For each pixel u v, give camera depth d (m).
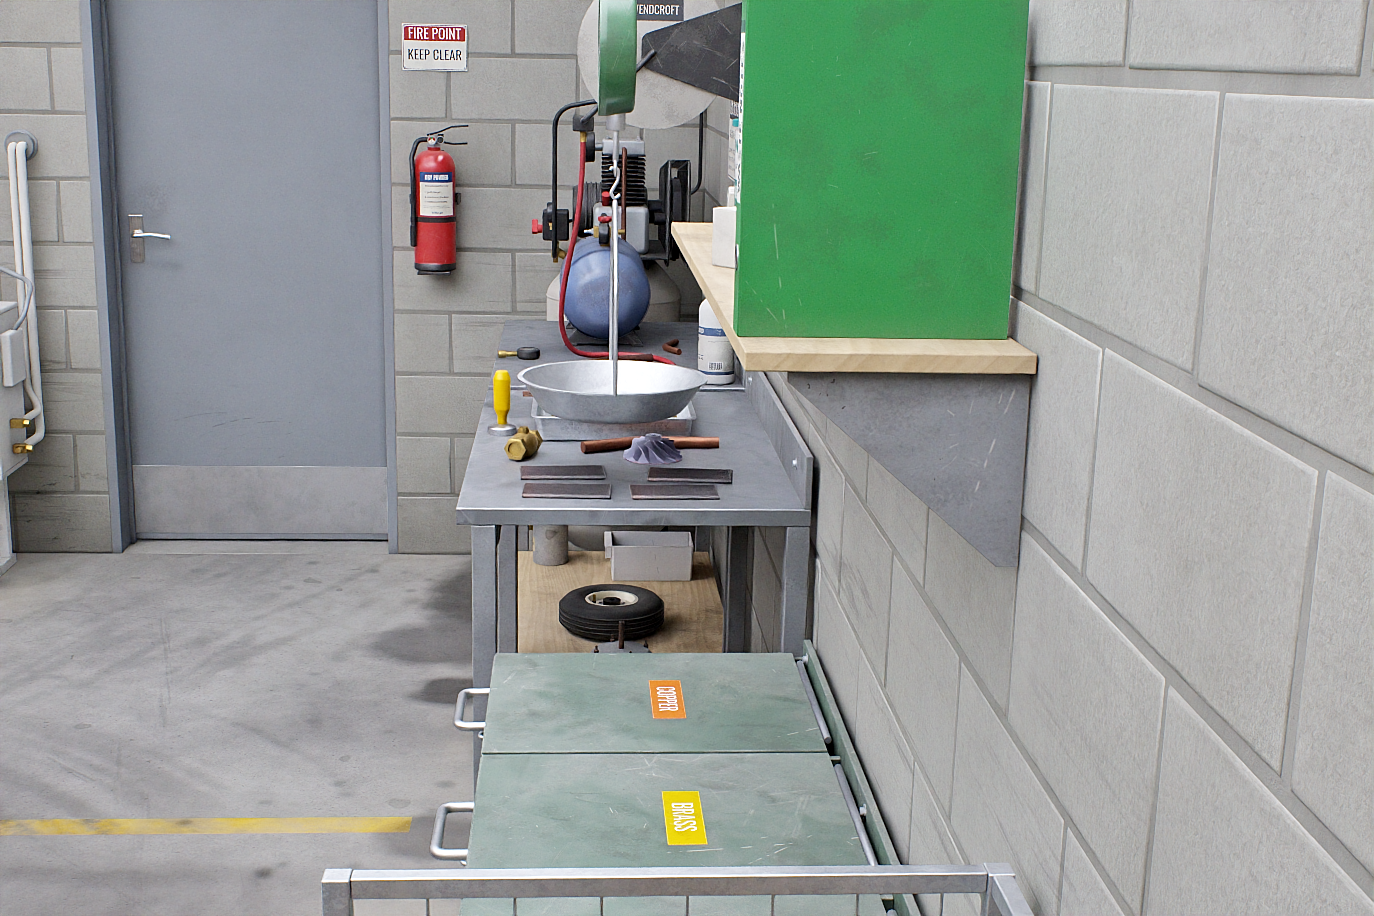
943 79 1.515
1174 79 1.175
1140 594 1.233
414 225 5.237
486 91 5.284
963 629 1.794
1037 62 1.517
